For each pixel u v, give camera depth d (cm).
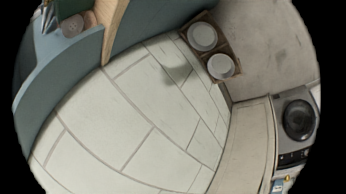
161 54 46.1
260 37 44.8
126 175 23.7
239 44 63.2
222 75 64.8
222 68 63.0
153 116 36.2
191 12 41.2
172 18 35.9
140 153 29.3
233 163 51.9
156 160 32.0
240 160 49.2
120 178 21.8
